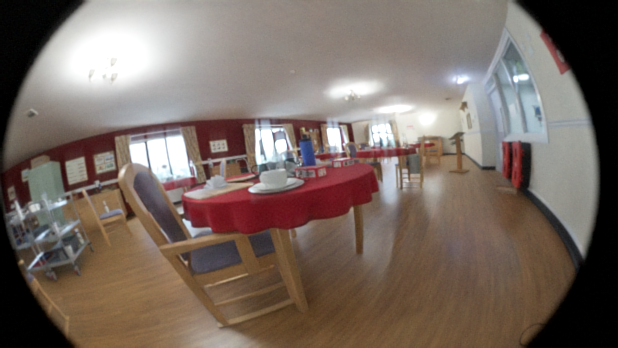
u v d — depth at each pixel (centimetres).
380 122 818.3
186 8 56.2
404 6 69.2
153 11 42.2
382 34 127.1
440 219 135.1
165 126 344.9
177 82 178.9
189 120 381.6
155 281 88.4
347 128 903.7
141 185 51.0
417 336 36.1
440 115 597.2
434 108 551.0
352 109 561.9
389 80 282.9
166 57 113.9
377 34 128.5
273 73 227.6
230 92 272.4
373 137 896.1
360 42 150.1
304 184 61.9
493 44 68.1
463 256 76.2
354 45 158.2
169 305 66.0
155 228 45.4
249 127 499.3
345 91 355.4
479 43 82.9
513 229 71.0
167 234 56.8
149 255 128.3
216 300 77.9
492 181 189.1
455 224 117.7
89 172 212.0
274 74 231.9
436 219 137.5
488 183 186.6
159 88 175.0
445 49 129.9
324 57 191.0
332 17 102.4
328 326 56.3
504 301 25.4
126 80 117.0
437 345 25.9
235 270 60.9
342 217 191.0
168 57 115.5
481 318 26.3
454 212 139.3
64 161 153.8
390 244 119.1
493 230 85.1
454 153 600.6
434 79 251.2
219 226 52.5
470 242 86.3
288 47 157.7
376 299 68.4
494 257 59.3
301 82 280.9
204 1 55.5
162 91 187.4
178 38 91.6
